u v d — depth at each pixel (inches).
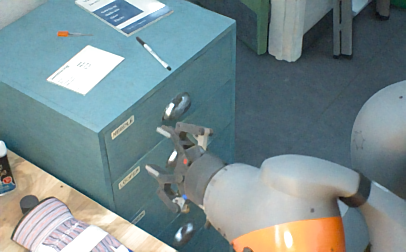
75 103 57.17
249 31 127.40
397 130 44.96
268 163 33.73
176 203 40.69
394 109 45.48
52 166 62.73
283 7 119.44
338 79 122.49
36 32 65.00
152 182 64.98
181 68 61.13
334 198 33.21
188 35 64.25
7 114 62.43
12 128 63.42
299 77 123.09
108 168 57.77
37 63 61.37
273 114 115.74
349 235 54.46
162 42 63.48
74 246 51.17
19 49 63.00
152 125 60.94
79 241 51.51
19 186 57.83
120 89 58.45
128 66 60.84
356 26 134.78
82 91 58.07
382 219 32.83
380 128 45.63
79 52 62.23
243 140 111.13
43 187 57.71
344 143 110.24
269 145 110.17
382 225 32.97
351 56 126.18
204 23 65.70
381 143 45.59
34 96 57.93
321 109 116.51
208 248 82.60
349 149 109.20
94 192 60.49
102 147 55.82
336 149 109.25
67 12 67.50
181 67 61.06
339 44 125.45
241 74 124.00
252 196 33.52
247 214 33.28
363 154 47.07
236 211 34.18
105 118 55.71
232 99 72.02
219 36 64.51
